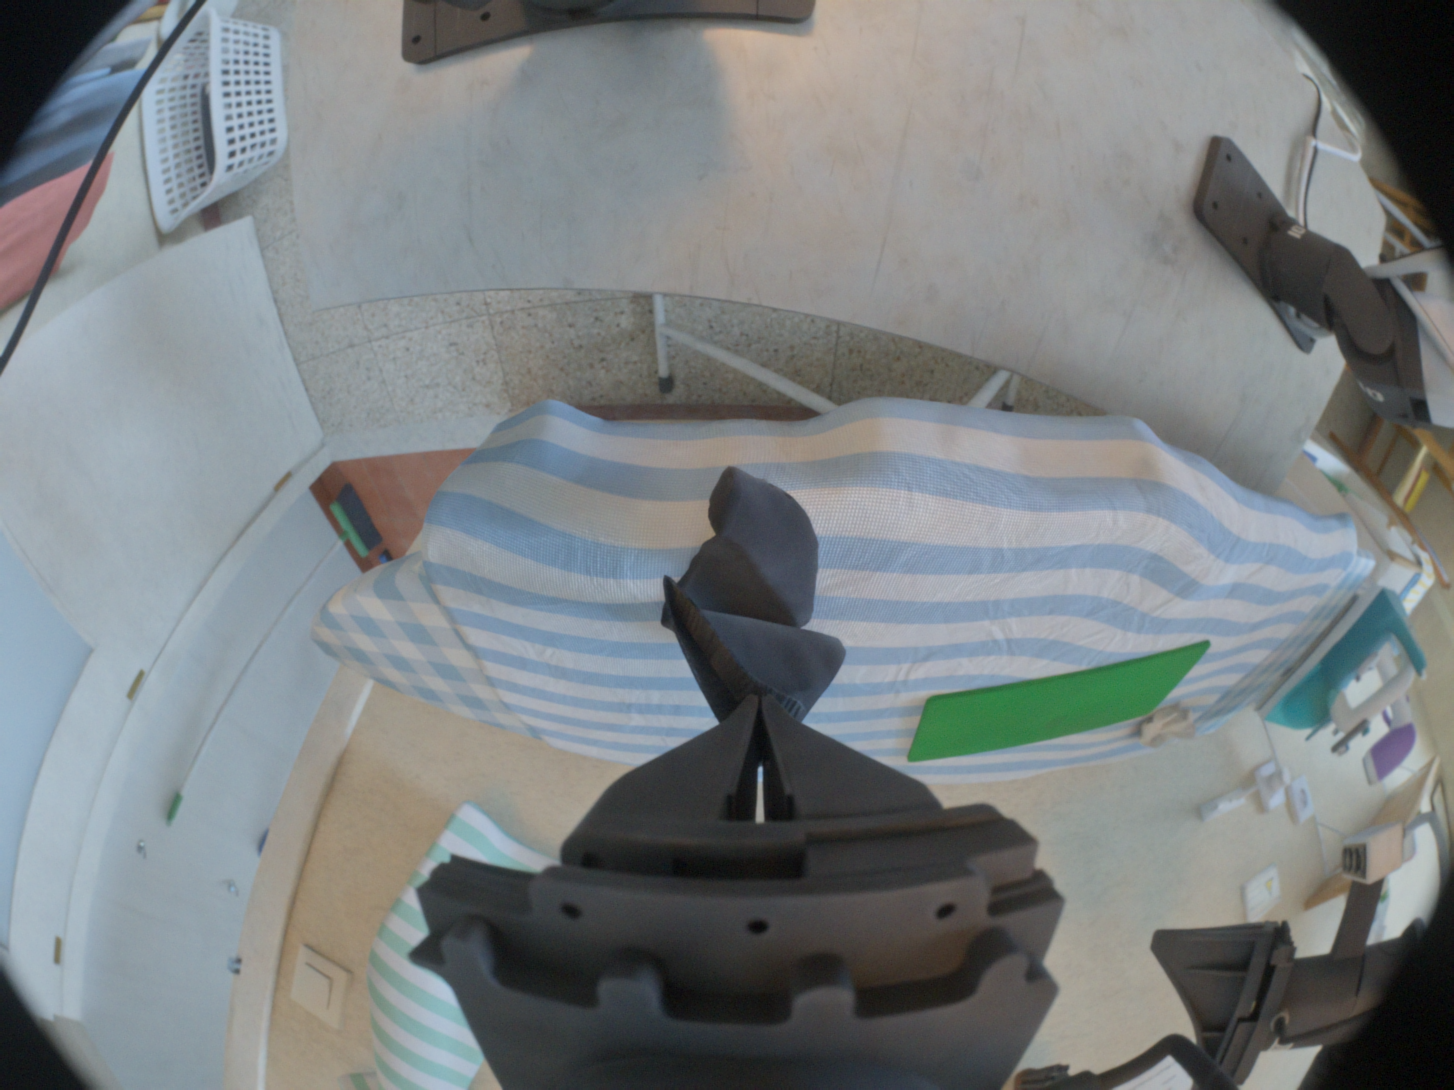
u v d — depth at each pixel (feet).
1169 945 0.353
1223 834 0.975
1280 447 0.588
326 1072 0.563
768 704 0.389
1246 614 0.629
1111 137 0.324
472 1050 0.763
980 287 0.613
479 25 0.302
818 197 0.556
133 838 1.355
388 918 0.930
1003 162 0.440
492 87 0.414
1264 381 0.500
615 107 0.462
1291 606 0.580
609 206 0.591
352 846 1.297
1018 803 1.384
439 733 1.693
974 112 0.390
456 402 3.611
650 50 0.386
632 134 0.498
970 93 0.366
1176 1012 0.510
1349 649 0.508
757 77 0.416
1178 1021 0.471
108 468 1.350
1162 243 0.425
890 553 0.605
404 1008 0.742
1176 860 1.003
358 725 1.688
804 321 2.951
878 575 0.645
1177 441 0.709
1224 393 0.577
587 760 1.637
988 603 0.684
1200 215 0.331
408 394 3.545
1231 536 0.477
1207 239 0.365
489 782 1.557
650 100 0.454
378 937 0.885
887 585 0.665
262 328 2.642
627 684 0.966
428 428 3.818
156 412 1.728
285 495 3.479
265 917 0.940
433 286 0.685
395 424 3.786
